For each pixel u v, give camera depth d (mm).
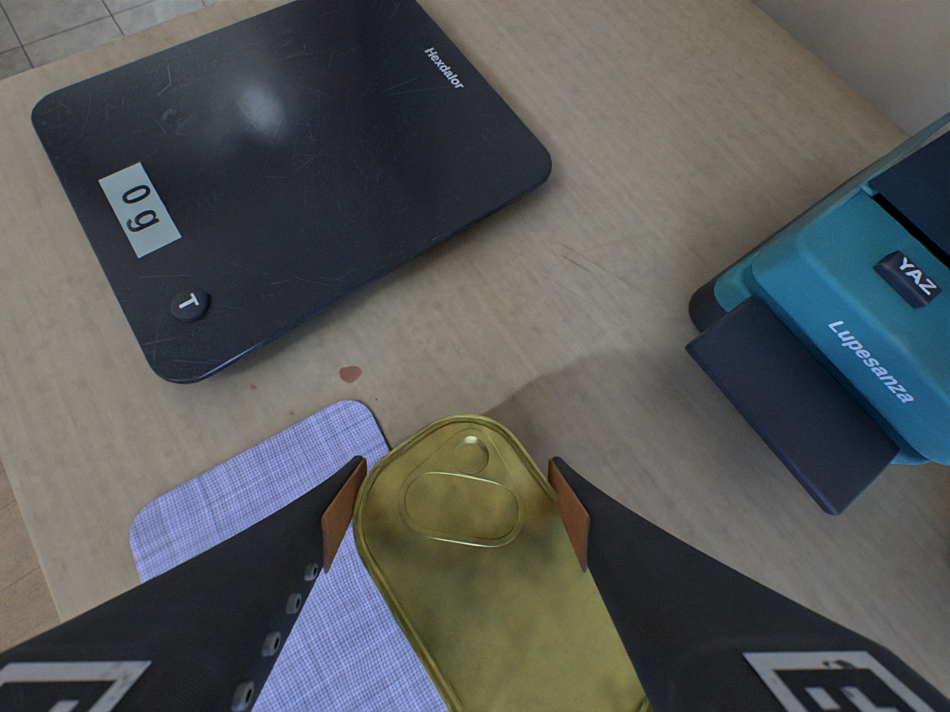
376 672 160
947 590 184
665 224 236
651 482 190
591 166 245
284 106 222
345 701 156
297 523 78
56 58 1295
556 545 107
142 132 211
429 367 201
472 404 196
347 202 206
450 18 276
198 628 51
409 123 224
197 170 206
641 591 63
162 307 183
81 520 171
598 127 255
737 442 199
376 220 204
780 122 266
